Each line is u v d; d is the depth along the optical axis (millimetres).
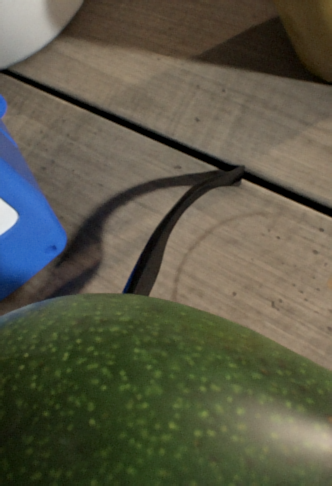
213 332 86
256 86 282
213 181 246
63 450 72
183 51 306
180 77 300
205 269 253
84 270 274
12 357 81
